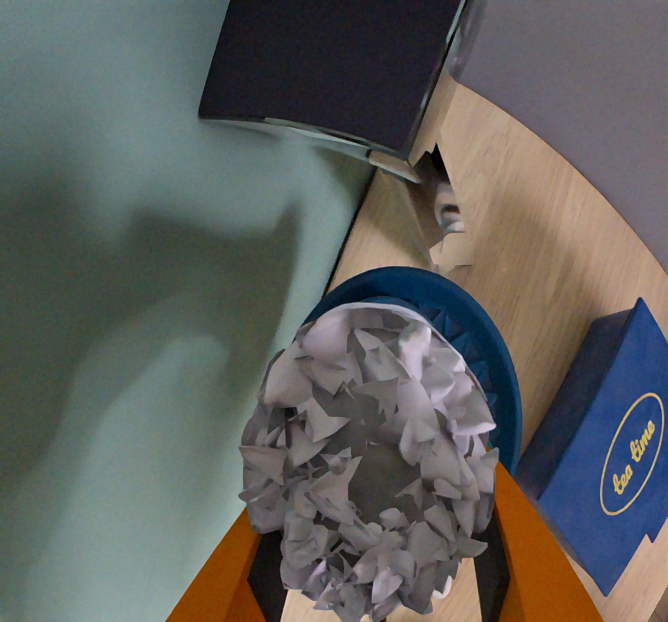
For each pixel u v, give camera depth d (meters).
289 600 0.393
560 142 0.197
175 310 0.115
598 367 0.192
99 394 0.095
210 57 0.056
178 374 0.139
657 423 0.171
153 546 0.182
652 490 0.187
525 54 0.137
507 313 0.249
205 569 0.058
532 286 0.234
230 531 0.064
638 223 0.193
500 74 0.174
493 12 0.119
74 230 0.056
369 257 0.267
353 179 0.214
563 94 0.146
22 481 0.074
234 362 0.189
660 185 0.135
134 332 0.099
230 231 0.121
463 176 0.218
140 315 0.098
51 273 0.056
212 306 0.139
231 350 0.178
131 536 0.153
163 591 0.220
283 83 0.054
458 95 0.187
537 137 0.179
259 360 0.224
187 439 0.174
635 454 0.186
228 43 0.053
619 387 0.177
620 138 0.136
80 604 0.126
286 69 0.052
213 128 0.077
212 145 0.082
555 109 0.166
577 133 0.170
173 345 0.125
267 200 0.133
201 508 0.235
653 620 0.898
